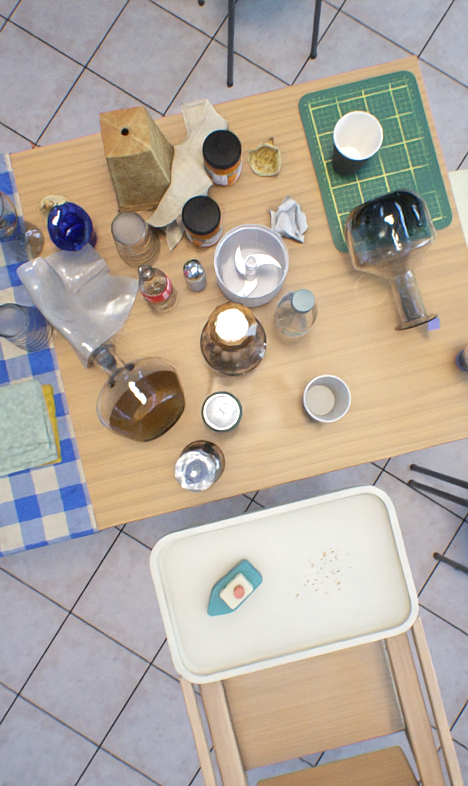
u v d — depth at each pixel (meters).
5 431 0.889
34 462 0.895
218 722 0.899
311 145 0.934
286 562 0.895
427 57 1.700
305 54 1.701
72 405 0.920
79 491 0.914
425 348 0.924
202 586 0.894
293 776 1.017
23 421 0.890
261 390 0.921
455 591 1.639
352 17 1.706
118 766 1.620
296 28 1.704
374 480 1.652
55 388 0.920
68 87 1.697
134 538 1.647
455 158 1.688
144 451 0.917
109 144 0.781
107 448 0.917
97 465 0.916
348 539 0.896
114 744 1.623
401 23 1.704
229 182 0.914
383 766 0.984
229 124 0.938
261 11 1.706
